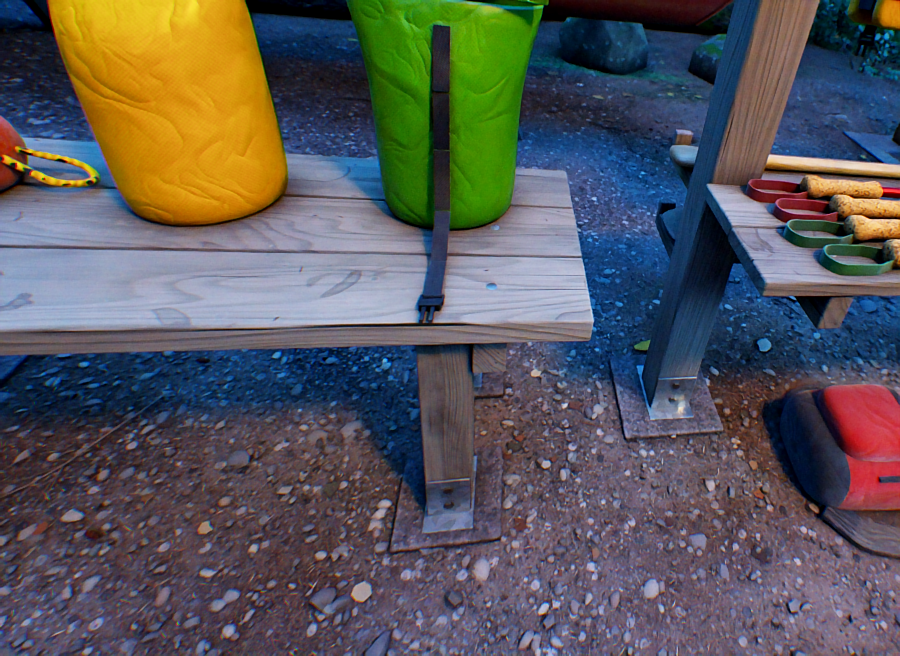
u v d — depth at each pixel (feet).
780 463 3.524
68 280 1.873
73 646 2.166
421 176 2.323
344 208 2.533
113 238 2.088
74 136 5.331
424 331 2.020
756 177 2.793
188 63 1.919
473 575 2.645
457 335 2.066
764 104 2.565
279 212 2.418
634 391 3.787
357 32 2.145
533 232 2.644
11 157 2.176
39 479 2.662
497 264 2.378
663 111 9.183
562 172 3.258
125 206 2.264
